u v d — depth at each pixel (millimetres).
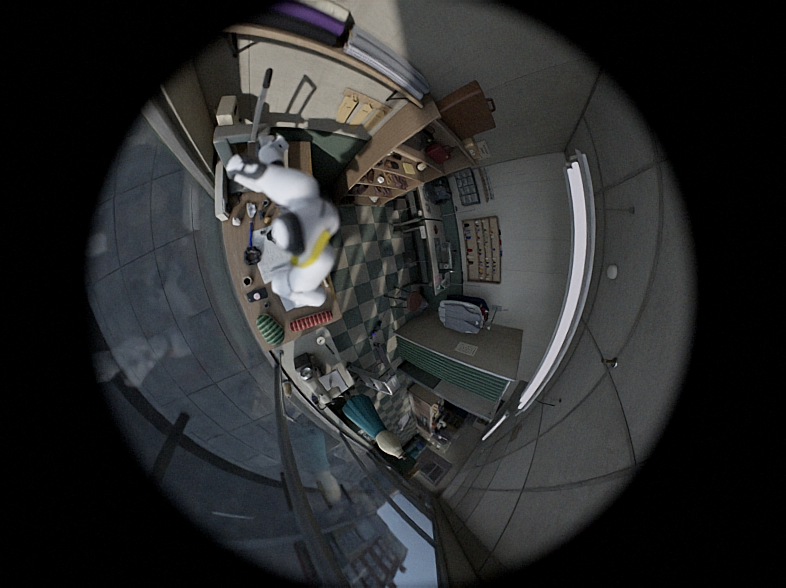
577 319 433
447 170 1112
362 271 2114
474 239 1839
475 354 1533
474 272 2024
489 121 382
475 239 1827
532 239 1183
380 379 1690
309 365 846
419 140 681
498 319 1901
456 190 1726
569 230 749
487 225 1603
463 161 944
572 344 670
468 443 3498
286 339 760
